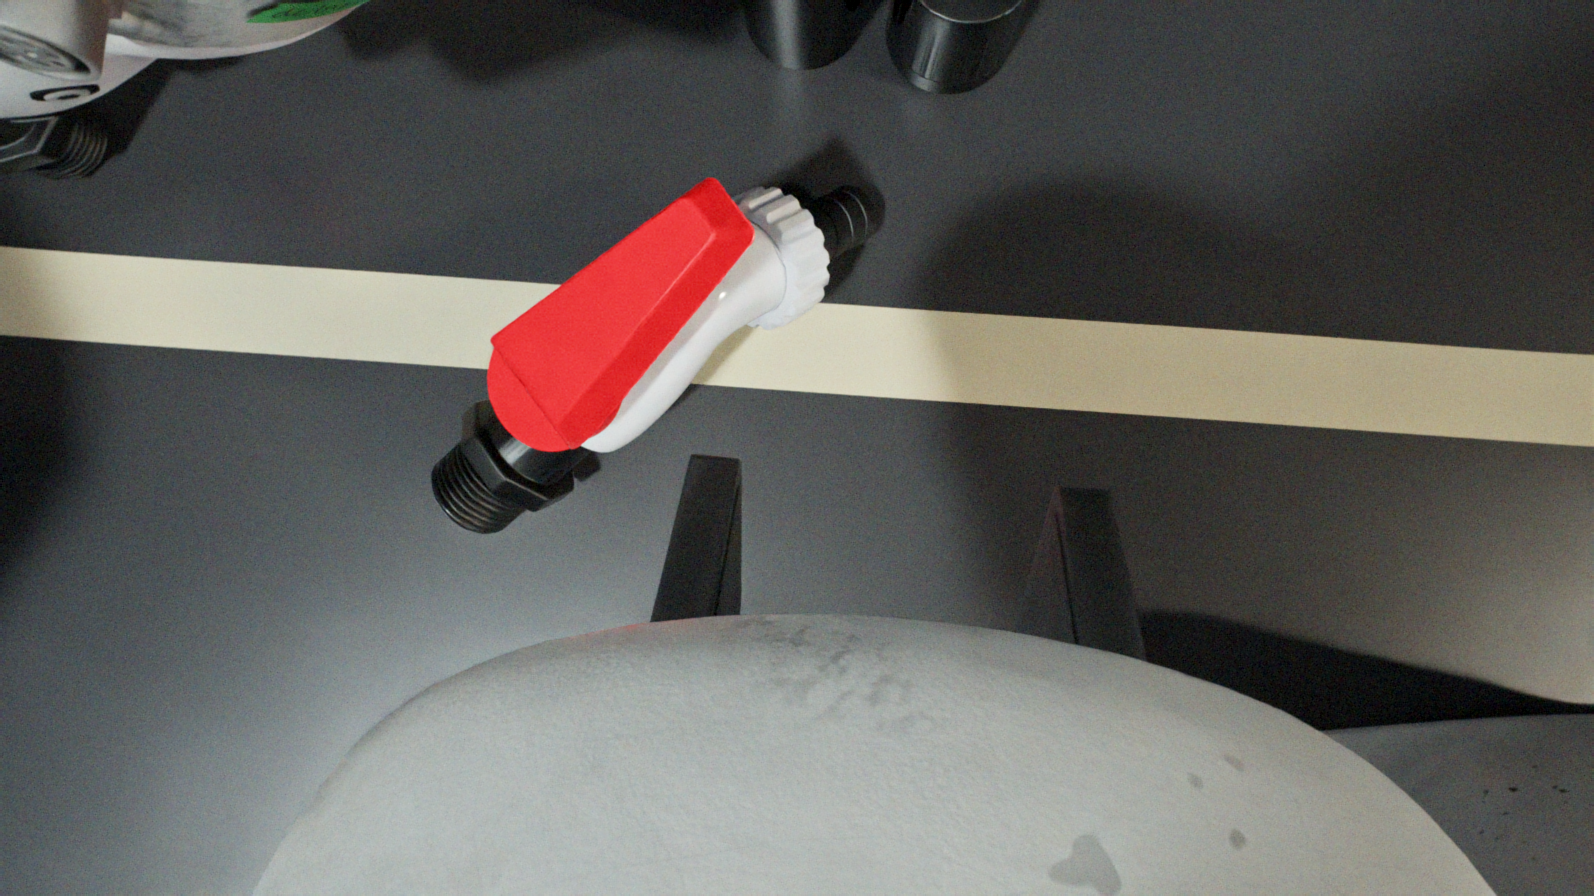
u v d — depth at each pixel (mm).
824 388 242
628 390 186
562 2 250
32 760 239
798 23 224
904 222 245
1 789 238
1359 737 229
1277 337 241
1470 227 243
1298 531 238
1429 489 238
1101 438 240
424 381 244
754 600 239
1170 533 238
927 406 242
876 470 241
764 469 241
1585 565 237
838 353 243
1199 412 240
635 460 242
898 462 241
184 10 102
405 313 245
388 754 54
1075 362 242
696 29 249
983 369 242
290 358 245
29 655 240
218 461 243
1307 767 50
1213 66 247
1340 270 242
